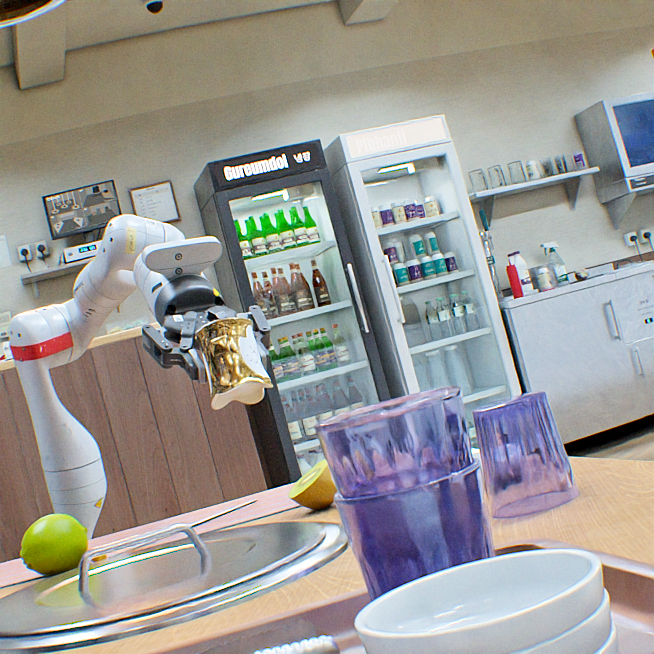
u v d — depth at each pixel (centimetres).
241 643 52.7
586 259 627.7
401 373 538.0
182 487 354.1
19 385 343.5
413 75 610.0
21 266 547.0
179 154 572.6
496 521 78.2
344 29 601.9
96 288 141.1
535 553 41.7
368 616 39.5
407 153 544.0
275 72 589.7
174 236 135.5
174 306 119.9
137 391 353.0
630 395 555.6
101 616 73.3
